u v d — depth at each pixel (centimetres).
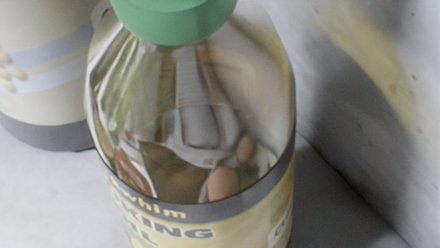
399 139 38.4
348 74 38.3
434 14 30.7
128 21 26.9
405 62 34.1
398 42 33.6
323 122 43.5
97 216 45.7
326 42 38.1
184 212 33.2
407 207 42.0
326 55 38.9
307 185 45.8
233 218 34.3
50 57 39.2
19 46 38.3
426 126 35.9
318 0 36.4
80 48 39.5
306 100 43.4
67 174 46.5
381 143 40.0
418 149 37.6
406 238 44.3
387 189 42.5
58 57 39.4
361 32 35.3
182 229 34.6
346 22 35.7
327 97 41.4
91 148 47.0
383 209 44.3
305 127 45.6
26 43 38.1
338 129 42.6
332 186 45.8
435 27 31.1
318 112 43.2
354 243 44.7
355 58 37.0
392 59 34.7
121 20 27.2
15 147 47.1
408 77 34.6
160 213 33.7
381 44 34.7
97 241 45.2
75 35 38.7
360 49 36.2
